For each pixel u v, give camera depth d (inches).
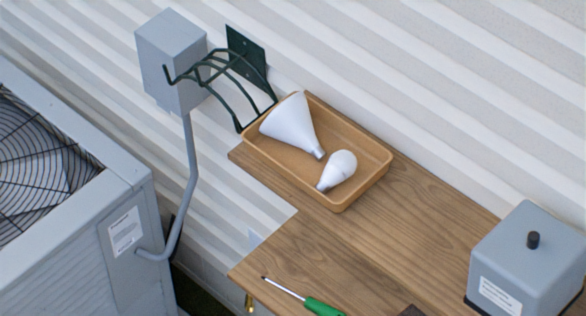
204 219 139.62
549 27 80.92
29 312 125.77
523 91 86.32
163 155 136.70
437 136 96.97
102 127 144.53
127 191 127.17
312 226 116.17
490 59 86.86
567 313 91.43
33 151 138.05
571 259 86.77
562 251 87.19
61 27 136.28
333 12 97.25
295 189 99.83
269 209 125.68
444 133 96.05
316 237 115.34
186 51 113.08
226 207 132.83
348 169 98.68
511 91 87.25
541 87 84.70
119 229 129.36
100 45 132.37
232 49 111.71
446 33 88.68
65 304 129.56
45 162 135.11
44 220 124.81
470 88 90.51
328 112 102.67
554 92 84.05
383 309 110.04
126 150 143.40
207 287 153.09
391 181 99.98
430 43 90.69
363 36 96.24
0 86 136.89
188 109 118.05
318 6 98.24
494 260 86.92
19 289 121.99
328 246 114.63
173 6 115.86
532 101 86.25
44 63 145.84
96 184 127.53
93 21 129.52
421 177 100.13
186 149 131.51
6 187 133.57
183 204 131.02
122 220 128.93
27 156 130.34
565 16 79.01
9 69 138.55
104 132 144.98
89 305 132.72
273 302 110.95
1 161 137.29
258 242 131.80
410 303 110.33
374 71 98.09
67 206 125.84
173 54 112.30
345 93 102.95
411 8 89.89
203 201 136.40
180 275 155.65
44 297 125.86
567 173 88.11
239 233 134.35
